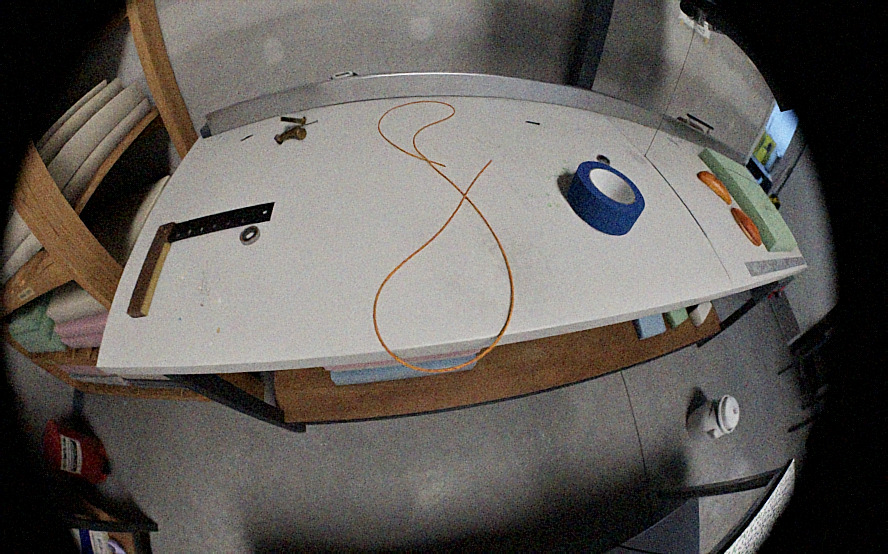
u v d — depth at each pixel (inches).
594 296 12.76
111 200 29.02
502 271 13.36
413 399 35.82
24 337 15.84
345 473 38.22
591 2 16.43
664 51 20.76
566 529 32.86
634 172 18.82
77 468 22.06
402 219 14.91
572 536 32.10
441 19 21.90
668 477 34.55
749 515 9.09
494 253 13.88
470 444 40.68
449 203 15.56
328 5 18.72
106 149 14.35
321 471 38.16
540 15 20.80
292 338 11.63
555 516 34.21
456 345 12.02
